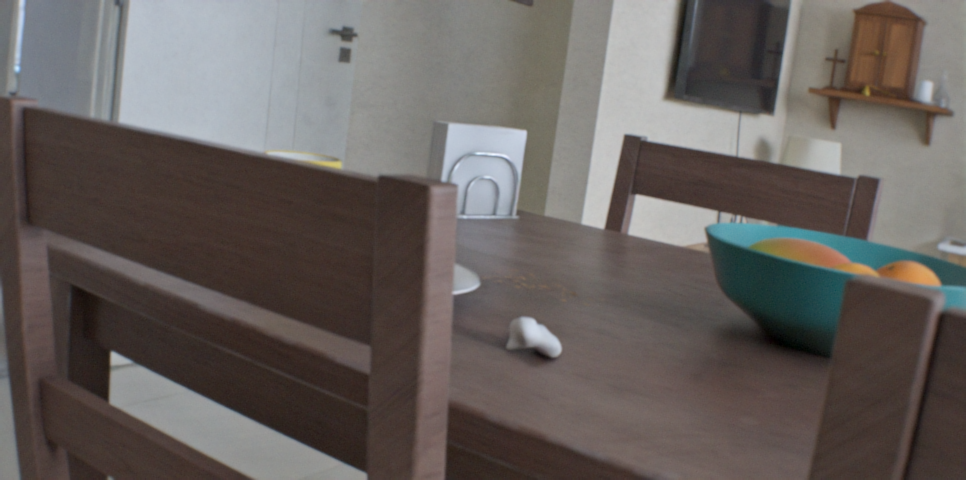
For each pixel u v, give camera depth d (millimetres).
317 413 715
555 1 4434
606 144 2598
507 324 768
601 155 2586
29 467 713
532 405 579
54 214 636
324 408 710
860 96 3543
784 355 784
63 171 620
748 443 558
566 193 2593
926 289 324
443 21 3769
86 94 2618
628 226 1491
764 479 503
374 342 466
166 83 2642
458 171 1301
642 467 501
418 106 3753
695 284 1056
